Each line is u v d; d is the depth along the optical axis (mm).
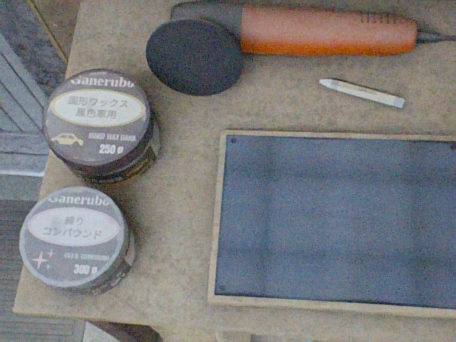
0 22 1236
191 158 891
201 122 909
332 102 907
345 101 906
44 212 801
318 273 800
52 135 823
